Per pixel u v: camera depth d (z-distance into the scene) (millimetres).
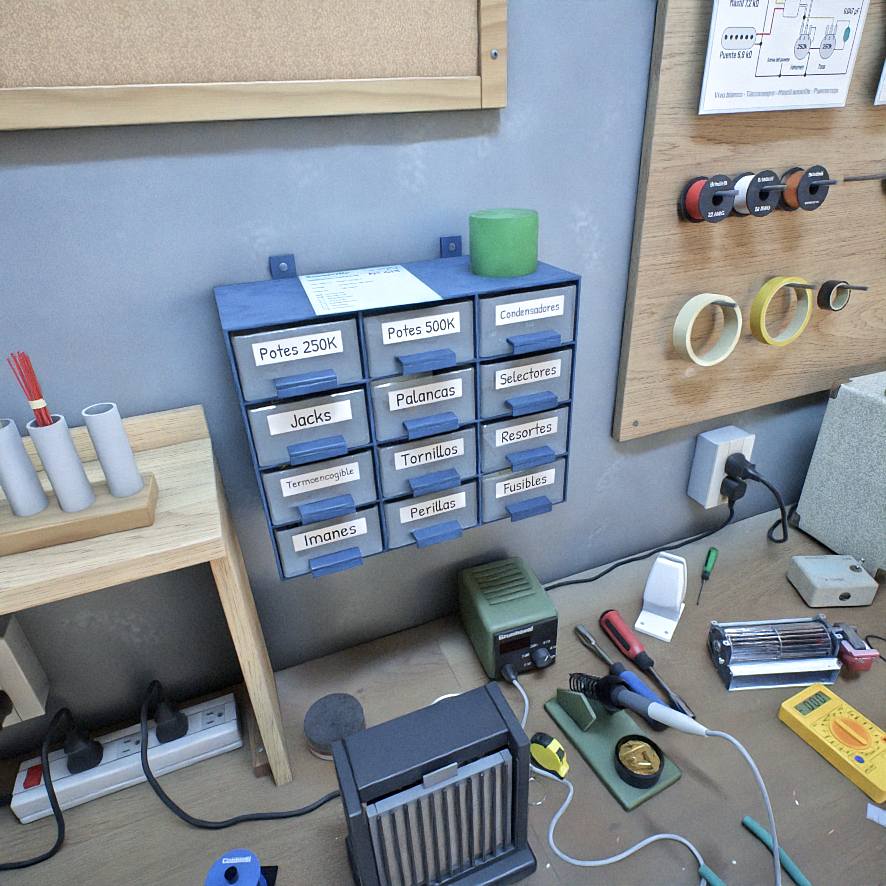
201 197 541
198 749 691
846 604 865
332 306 490
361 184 587
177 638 736
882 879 566
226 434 646
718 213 688
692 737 703
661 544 1015
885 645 809
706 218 685
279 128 540
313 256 599
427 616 882
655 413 846
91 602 673
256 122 531
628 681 744
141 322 567
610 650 822
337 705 729
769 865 581
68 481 465
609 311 764
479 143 612
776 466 1041
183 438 615
